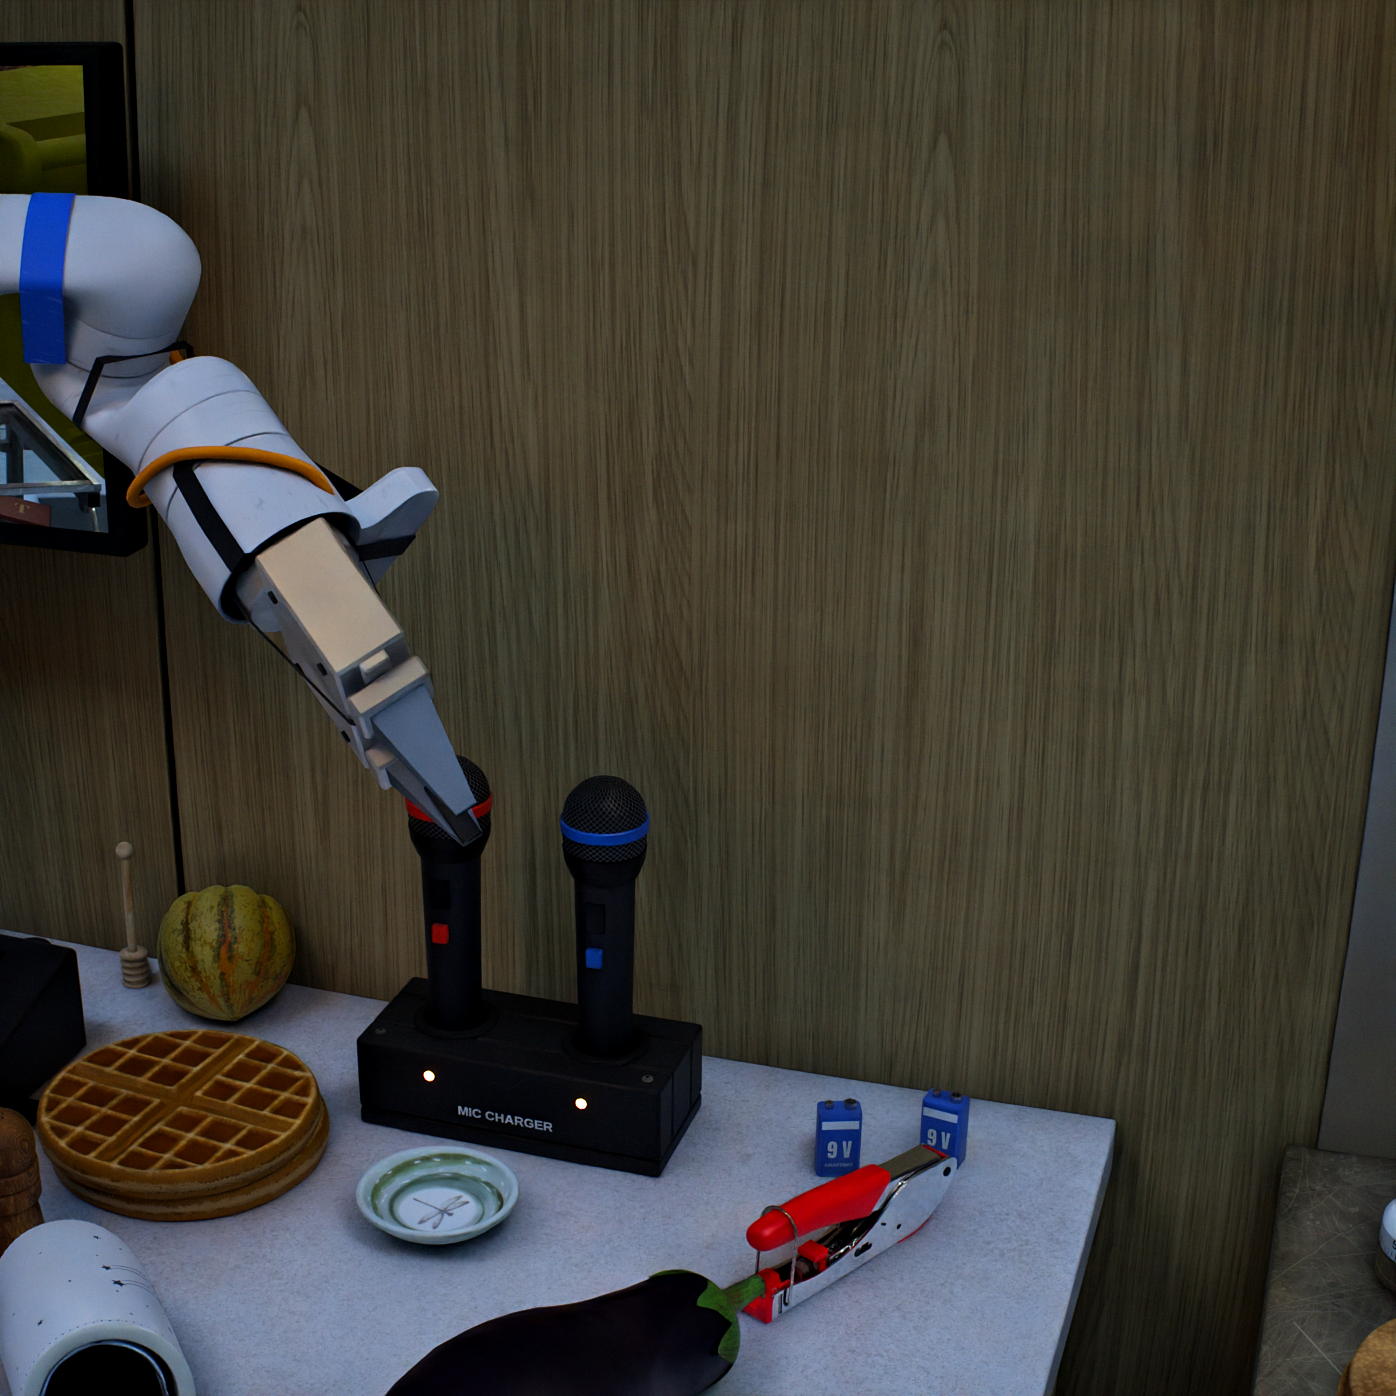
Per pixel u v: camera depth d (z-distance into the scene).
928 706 1.365
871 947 1.431
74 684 1.551
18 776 1.593
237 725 1.520
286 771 1.520
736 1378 1.169
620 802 1.310
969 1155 1.378
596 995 1.353
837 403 1.319
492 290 1.360
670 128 1.293
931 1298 1.238
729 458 1.351
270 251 1.396
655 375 1.347
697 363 1.337
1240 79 1.187
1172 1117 1.407
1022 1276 1.257
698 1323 1.121
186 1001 1.499
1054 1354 1.191
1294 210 1.202
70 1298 1.051
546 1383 0.987
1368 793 1.299
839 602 1.360
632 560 1.392
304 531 0.946
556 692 1.438
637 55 1.284
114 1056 1.402
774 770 1.410
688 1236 1.295
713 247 1.310
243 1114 1.344
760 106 1.273
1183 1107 1.402
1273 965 1.352
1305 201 1.199
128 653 1.528
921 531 1.330
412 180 1.352
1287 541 1.265
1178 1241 1.436
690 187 1.302
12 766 1.592
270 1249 1.272
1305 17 1.165
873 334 1.298
